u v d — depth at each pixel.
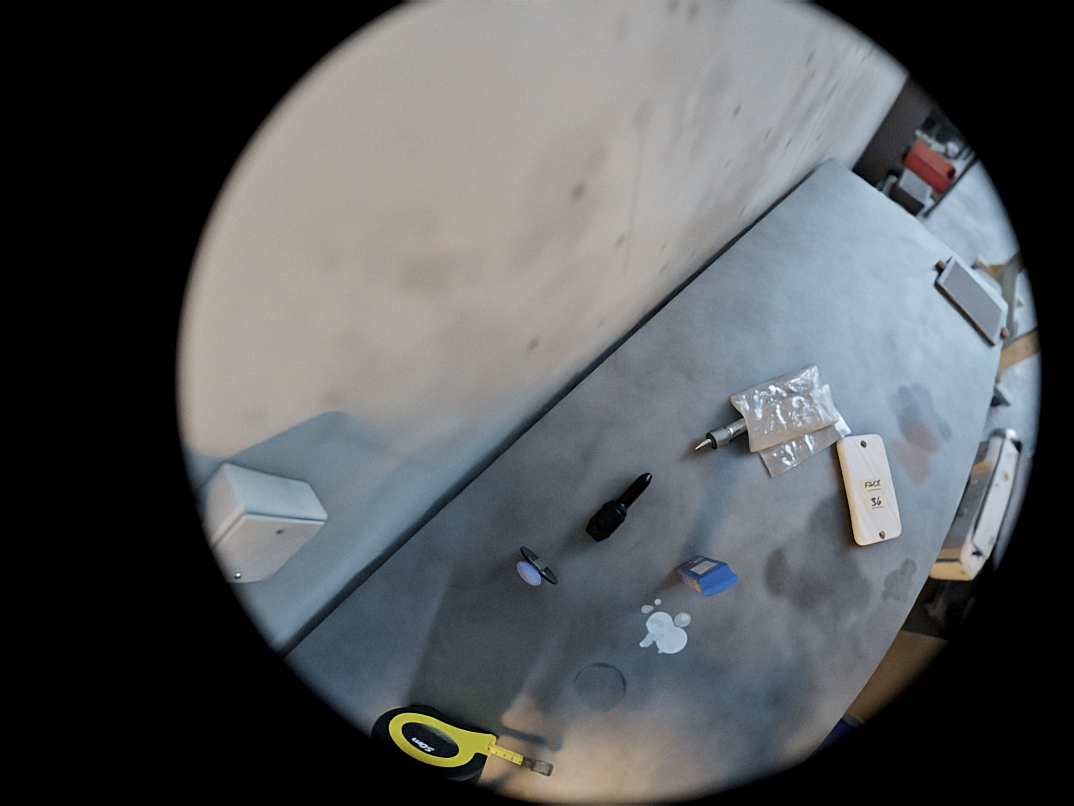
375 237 0.157
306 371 0.173
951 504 0.451
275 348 0.148
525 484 0.448
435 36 0.107
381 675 0.341
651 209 0.351
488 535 0.421
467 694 0.344
